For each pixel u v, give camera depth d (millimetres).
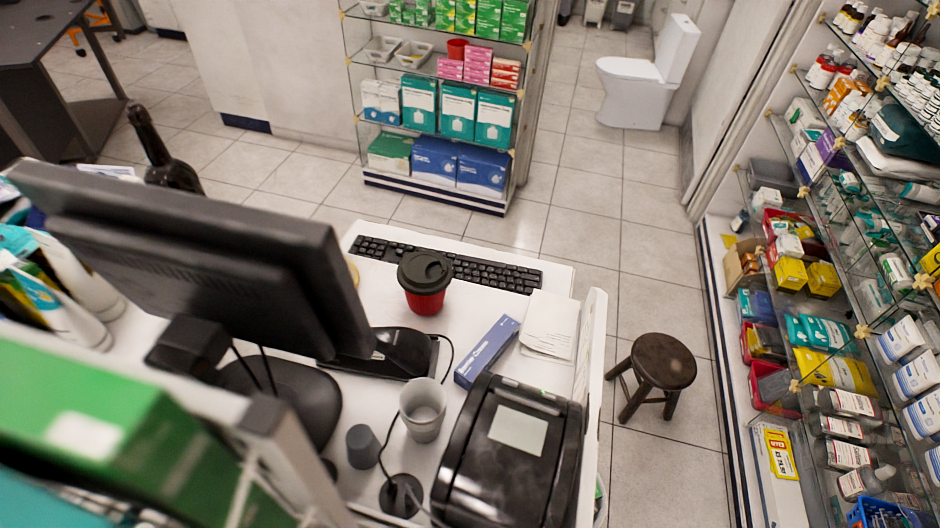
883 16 1331
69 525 165
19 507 168
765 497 1351
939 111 1043
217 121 2933
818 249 1682
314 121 2685
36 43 1918
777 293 1874
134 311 692
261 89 2616
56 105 2267
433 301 734
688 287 2142
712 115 2420
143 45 3720
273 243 369
